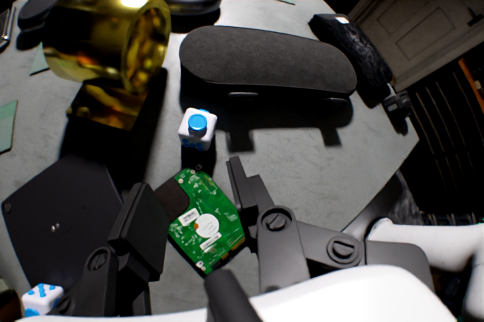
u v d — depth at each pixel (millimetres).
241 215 60
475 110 715
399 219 402
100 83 134
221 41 185
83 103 168
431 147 1101
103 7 95
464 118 805
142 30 167
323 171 233
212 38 184
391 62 1531
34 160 138
